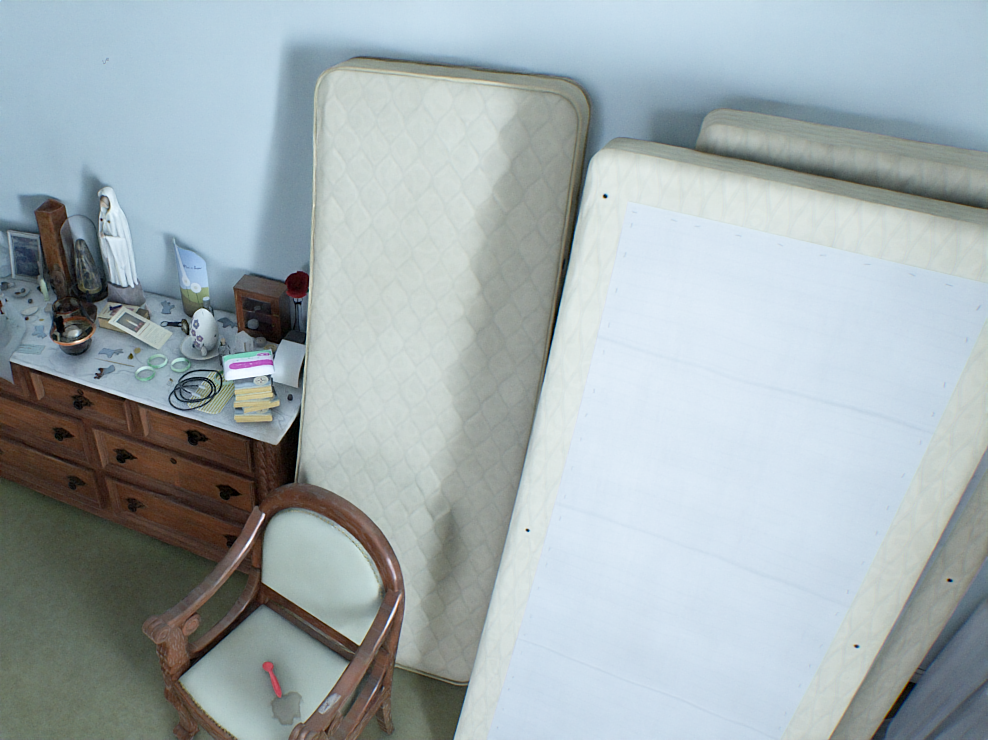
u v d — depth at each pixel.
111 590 3.335
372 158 2.333
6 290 3.494
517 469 2.517
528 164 2.130
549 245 2.207
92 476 3.405
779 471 1.784
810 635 1.867
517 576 2.243
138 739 2.853
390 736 2.777
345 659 2.574
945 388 1.540
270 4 2.433
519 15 2.113
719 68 1.946
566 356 1.949
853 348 1.609
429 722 2.799
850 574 1.768
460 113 2.159
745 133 1.727
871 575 1.743
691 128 2.063
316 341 2.663
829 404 1.676
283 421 2.767
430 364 2.512
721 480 1.861
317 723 2.174
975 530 1.826
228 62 2.618
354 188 2.398
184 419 2.908
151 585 3.337
